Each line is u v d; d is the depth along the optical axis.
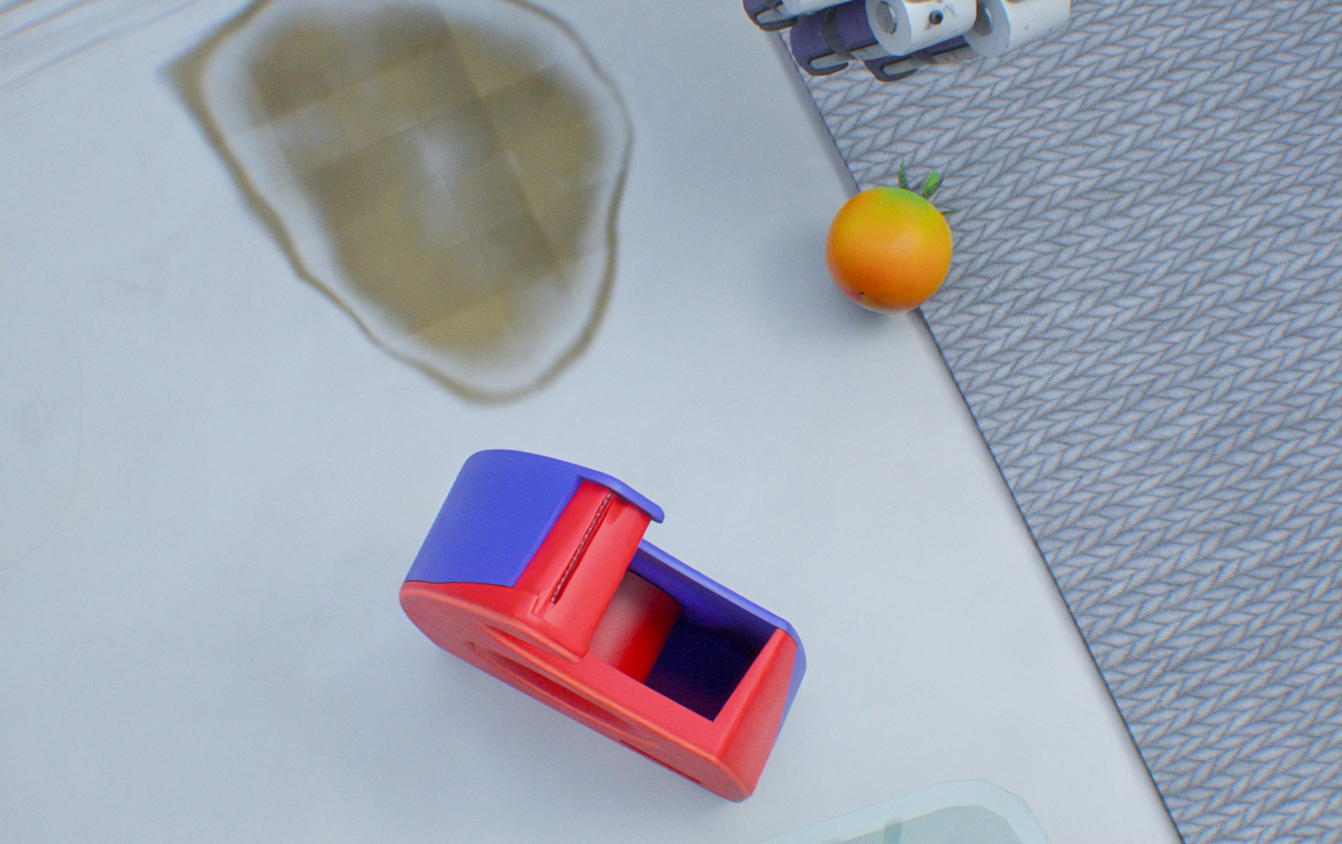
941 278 0.516
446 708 0.517
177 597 0.524
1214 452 0.523
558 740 0.514
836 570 0.522
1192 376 0.528
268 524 0.528
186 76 0.556
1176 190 0.539
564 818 0.510
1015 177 0.541
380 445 0.532
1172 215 0.538
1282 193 0.539
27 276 0.545
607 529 0.399
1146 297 0.533
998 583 0.521
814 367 0.535
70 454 0.534
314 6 0.561
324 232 0.546
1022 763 0.510
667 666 0.516
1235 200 0.538
